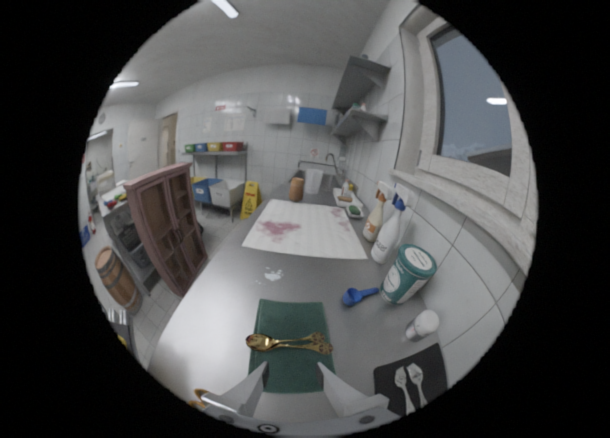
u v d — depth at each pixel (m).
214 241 1.539
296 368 0.117
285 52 1.141
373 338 0.175
